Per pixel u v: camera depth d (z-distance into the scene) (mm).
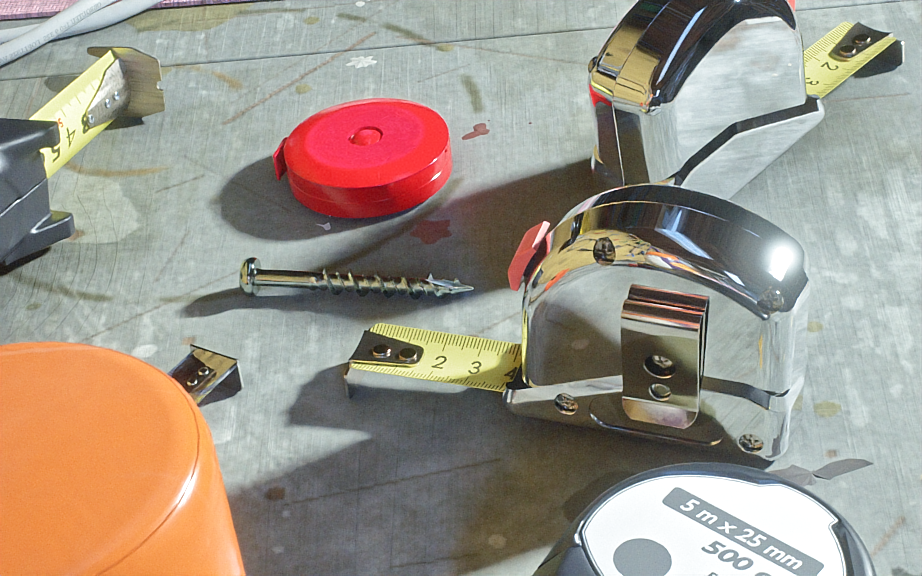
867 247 631
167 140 716
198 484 272
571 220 549
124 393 284
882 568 527
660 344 539
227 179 694
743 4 623
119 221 681
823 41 703
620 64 617
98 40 774
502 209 665
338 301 636
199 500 271
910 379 582
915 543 533
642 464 566
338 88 732
